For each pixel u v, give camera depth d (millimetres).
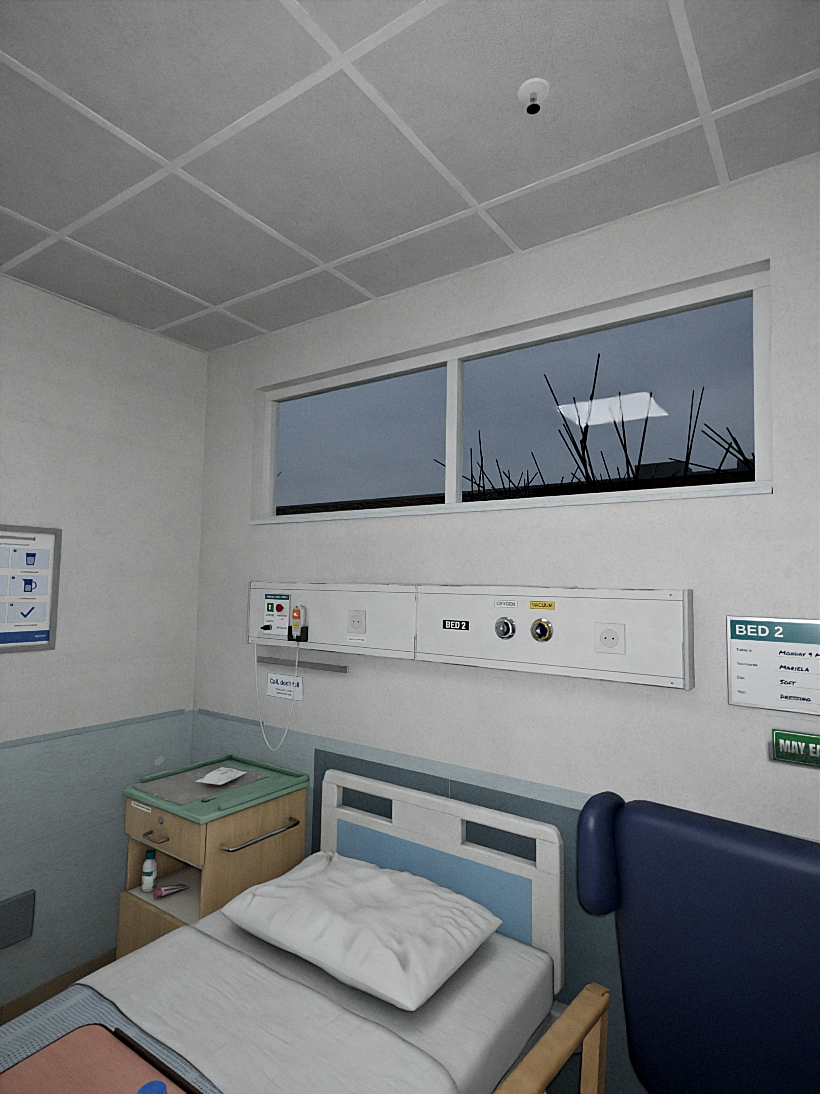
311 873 1804
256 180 1708
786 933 1205
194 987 1450
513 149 1570
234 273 2217
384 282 2257
